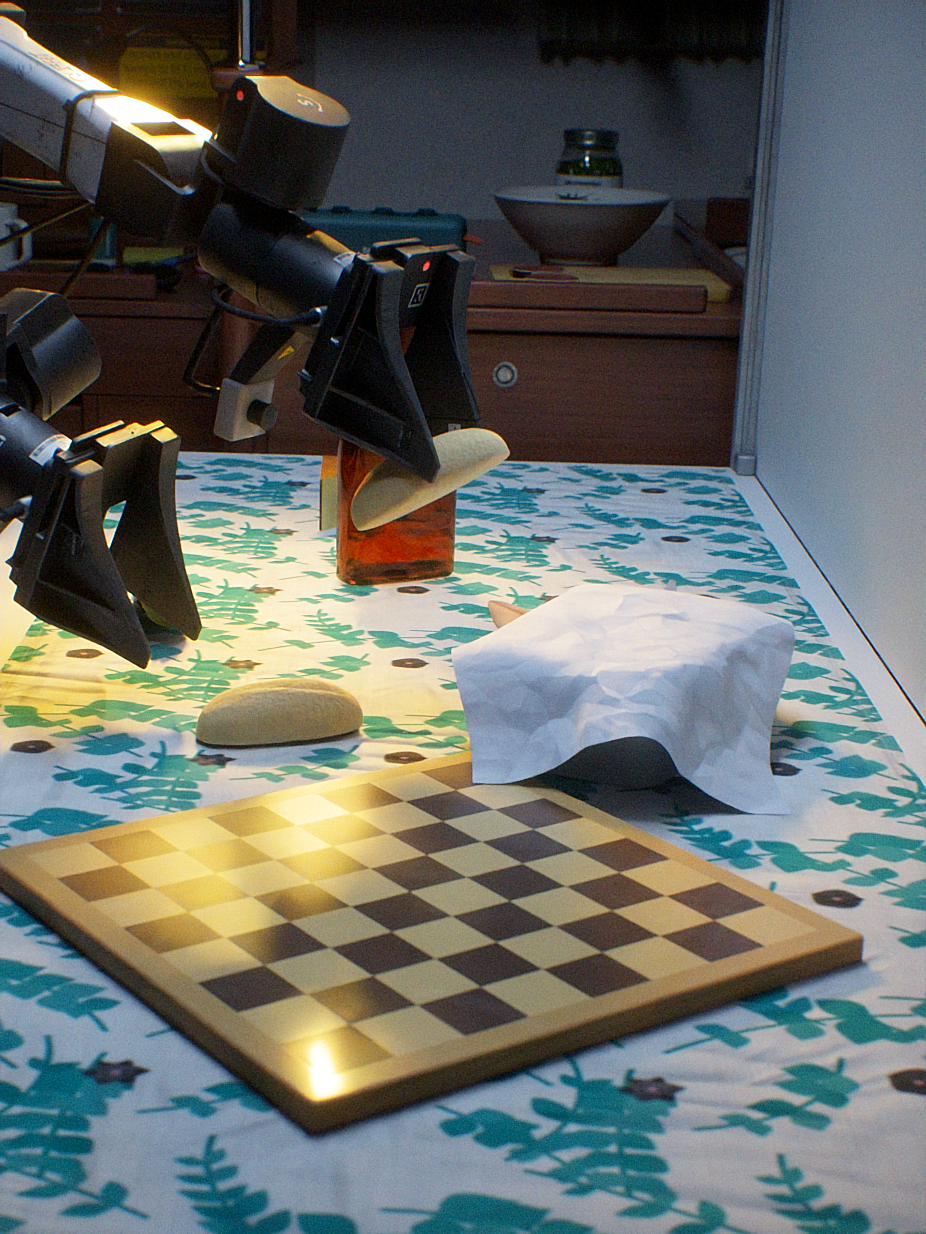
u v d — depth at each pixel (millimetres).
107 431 1235
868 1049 882
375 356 1209
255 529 1742
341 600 1537
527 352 2068
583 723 1127
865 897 1036
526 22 2878
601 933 955
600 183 2574
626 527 1782
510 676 1166
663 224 2935
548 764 1132
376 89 2918
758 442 1993
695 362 2066
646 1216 754
